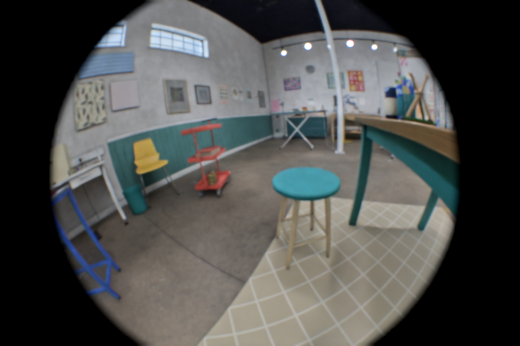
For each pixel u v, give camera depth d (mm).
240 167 2508
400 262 471
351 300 418
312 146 3330
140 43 1210
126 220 1146
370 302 365
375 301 356
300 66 4286
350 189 1353
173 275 670
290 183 609
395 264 479
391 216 831
